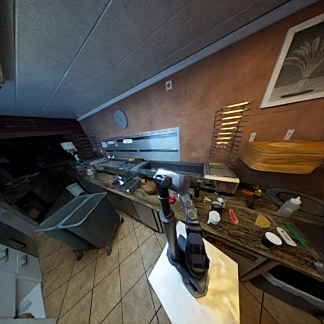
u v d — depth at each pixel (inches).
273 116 28.01
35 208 81.39
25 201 79.31
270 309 28.03
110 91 44.54
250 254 22.75
